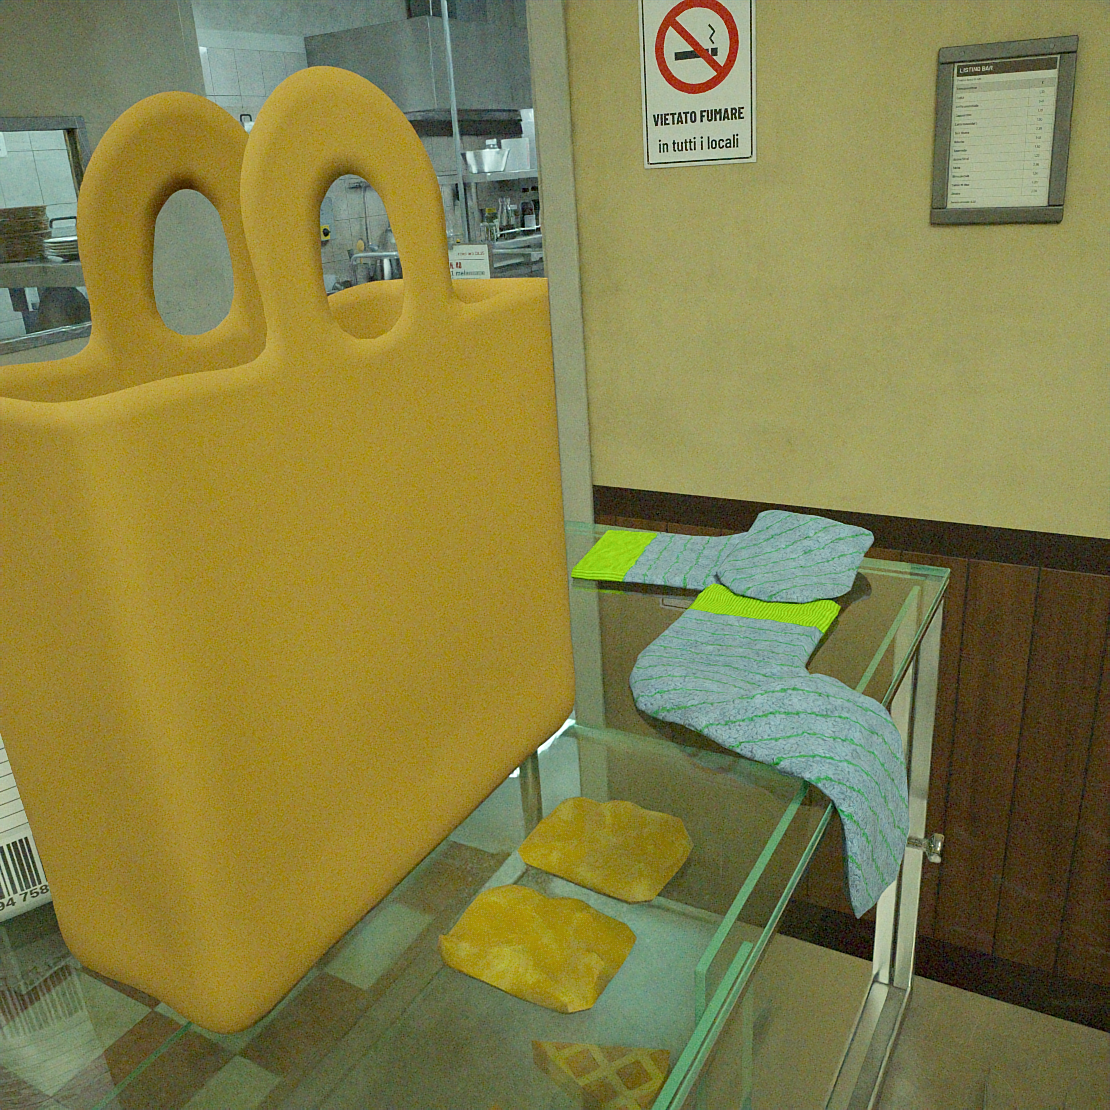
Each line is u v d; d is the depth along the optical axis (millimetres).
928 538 1702
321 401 365
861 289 1616
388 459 401
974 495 1639
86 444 284
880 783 509
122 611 303
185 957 354
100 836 363
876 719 533
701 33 1598
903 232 1554
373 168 377
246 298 451
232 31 5693
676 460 1891
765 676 581
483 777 489
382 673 412
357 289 518
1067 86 1370
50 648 335
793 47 1540
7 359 1953
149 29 2125
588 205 1800
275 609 358
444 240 417
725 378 1785
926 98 1473
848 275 1618
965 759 1806
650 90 1671
